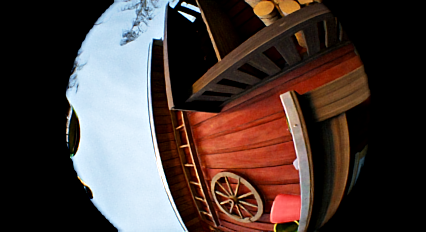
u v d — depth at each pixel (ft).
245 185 3.181
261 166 2.887
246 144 3.144
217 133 3.999
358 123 1.087
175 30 3.091
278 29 1.028
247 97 3.053
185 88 2.748
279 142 2.550
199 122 4.570
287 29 0.956
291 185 2.205
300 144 0.577
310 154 0.530
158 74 6.444
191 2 3.207
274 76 2.309
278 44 1.322
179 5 3.148
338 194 0.363
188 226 4.875
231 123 3.480
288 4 0.892
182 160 5.270
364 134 0.914
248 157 3.103
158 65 6.576
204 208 4.902
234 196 3.233
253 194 2.972
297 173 2.136
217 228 4.410
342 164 0.420
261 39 1.204
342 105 0.421
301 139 0.573
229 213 3.437
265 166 2.803
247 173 3.133
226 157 3.678
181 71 2.804
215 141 3.999
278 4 1.050
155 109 5.909
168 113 6.389
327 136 0.538
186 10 3.557
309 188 0.500
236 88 2.651
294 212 0.631
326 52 1.430
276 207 0.775
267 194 2.652
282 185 2.375
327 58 1.532
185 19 3.971
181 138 5.733
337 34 1.126
